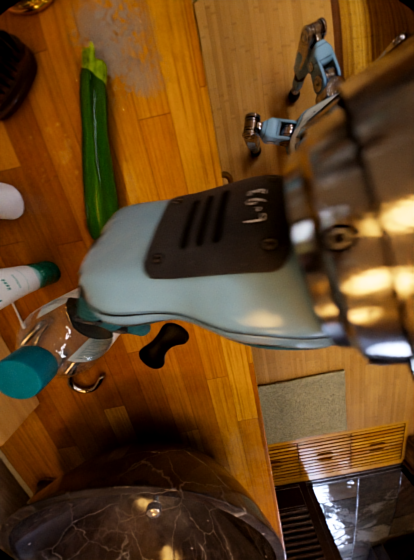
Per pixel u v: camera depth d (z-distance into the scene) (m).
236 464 0.419
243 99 0.865
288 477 1.576
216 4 0.773
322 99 0.680
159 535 0.400
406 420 1.438
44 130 0.242
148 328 0.132
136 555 0.386
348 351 1.253
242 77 0.843
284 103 0.873
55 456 0.397
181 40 0.222
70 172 0.256
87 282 0.066
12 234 0.275
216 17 0.785
